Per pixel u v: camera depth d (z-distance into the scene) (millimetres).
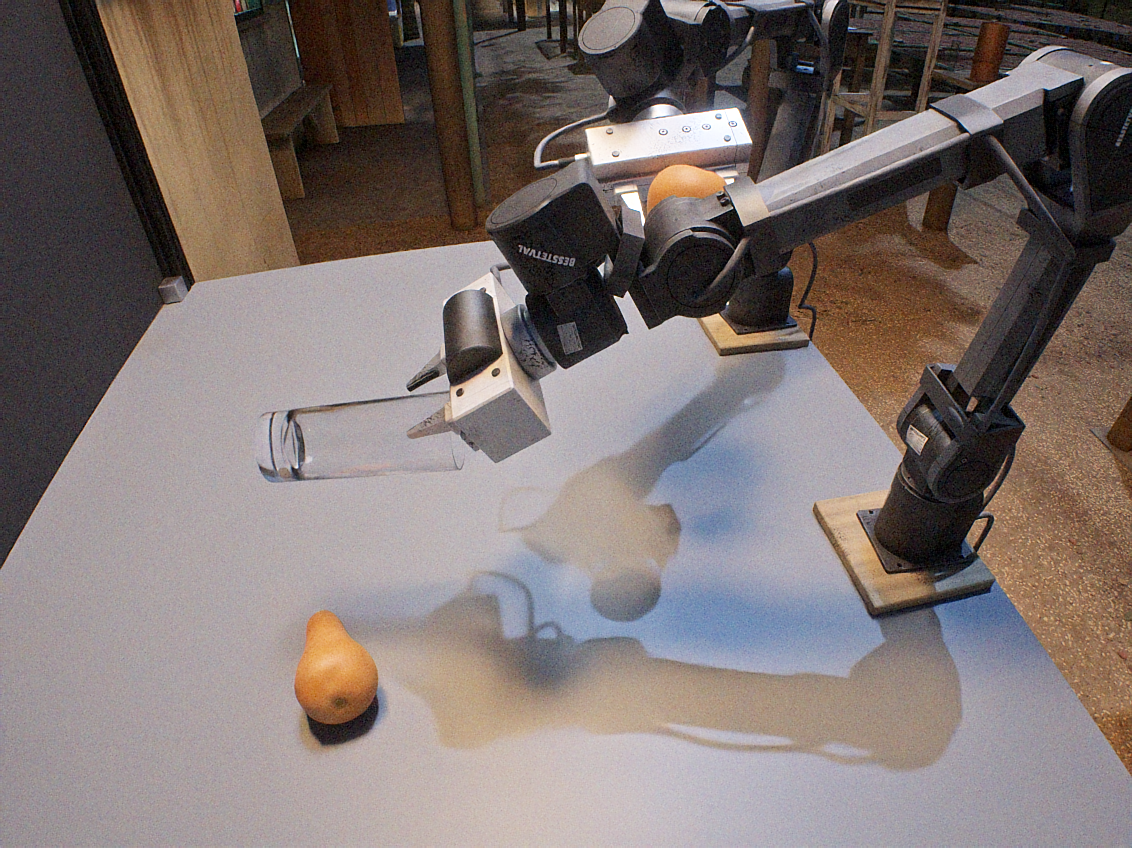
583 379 856
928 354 2249
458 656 551
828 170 368
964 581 569
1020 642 530
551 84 6119
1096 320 2446
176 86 1371
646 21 484
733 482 701
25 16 710
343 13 4511
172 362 938
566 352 426
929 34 6765
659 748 483
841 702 503
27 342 716
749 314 899
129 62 1161
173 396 867
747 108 2540
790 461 724
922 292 2614
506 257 396
